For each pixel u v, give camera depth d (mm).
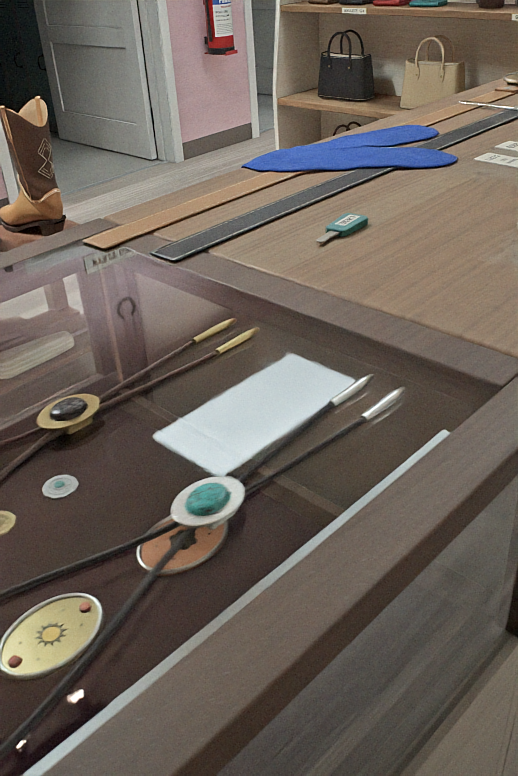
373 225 753
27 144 1878
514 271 640
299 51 3139
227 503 396
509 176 862
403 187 850
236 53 4325
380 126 1097
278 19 2997
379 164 911
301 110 3271
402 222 756
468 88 2814
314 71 3246
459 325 565
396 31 2923
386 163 913
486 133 1030
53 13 4429
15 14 4851
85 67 4434
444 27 2775
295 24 3070
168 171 4139
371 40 3020
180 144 4242
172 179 4003
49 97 4984
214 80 4277
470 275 639
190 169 4144
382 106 2889
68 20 4355
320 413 472
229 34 4027
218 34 4006
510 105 1166
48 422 472
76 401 483
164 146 4275
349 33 3078
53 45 4569
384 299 610
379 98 3017
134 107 4244
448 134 1026
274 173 917
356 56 2980
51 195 1960
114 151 4593
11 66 5158
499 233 716
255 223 771
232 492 403
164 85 4050
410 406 617
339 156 945
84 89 4536
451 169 898
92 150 4651
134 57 4057
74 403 481
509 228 725
